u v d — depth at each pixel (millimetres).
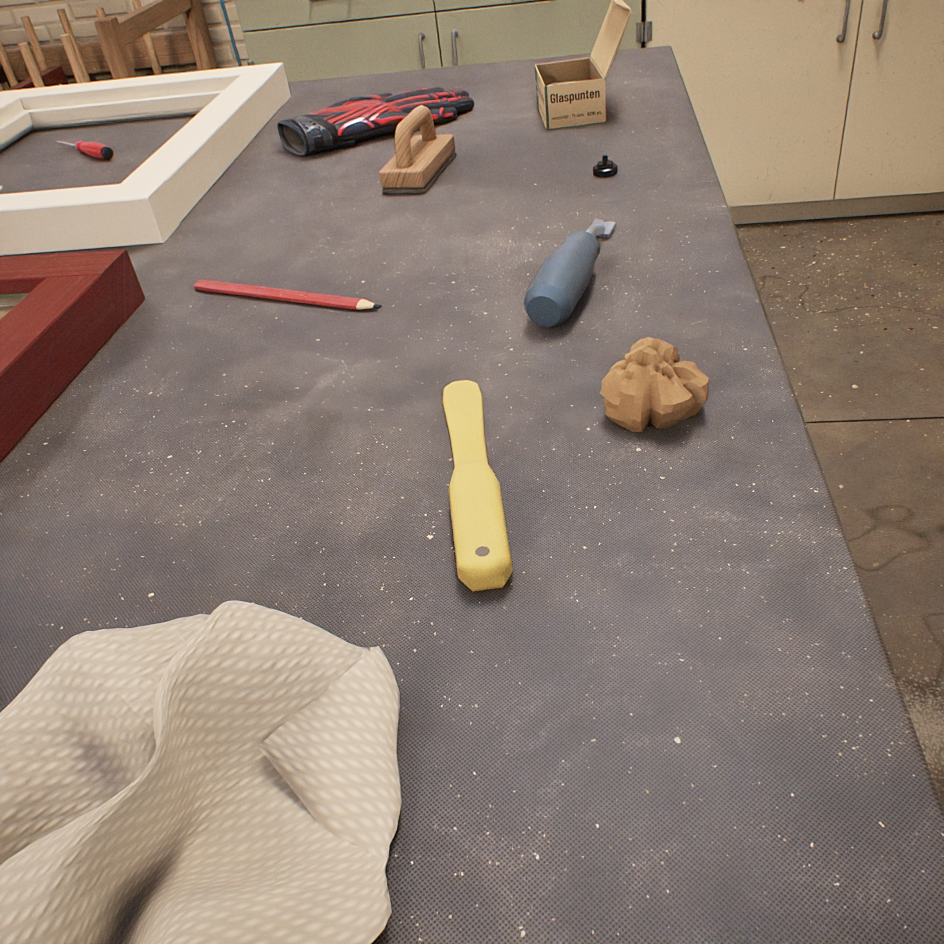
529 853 308
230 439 539
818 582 394
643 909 288
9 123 1146
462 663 379
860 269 2449
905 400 1940
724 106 2506
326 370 594
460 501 440
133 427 563
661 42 2416
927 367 2032
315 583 429
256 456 522
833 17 2341
